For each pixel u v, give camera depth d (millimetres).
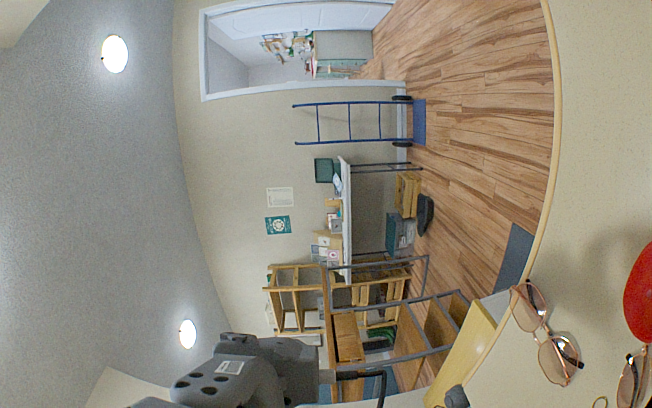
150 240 1675
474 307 541
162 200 1917
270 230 2622
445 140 1579
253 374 75
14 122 371
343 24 2621
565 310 124
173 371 1524
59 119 713
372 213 2608
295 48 4032
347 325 1280
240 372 69
